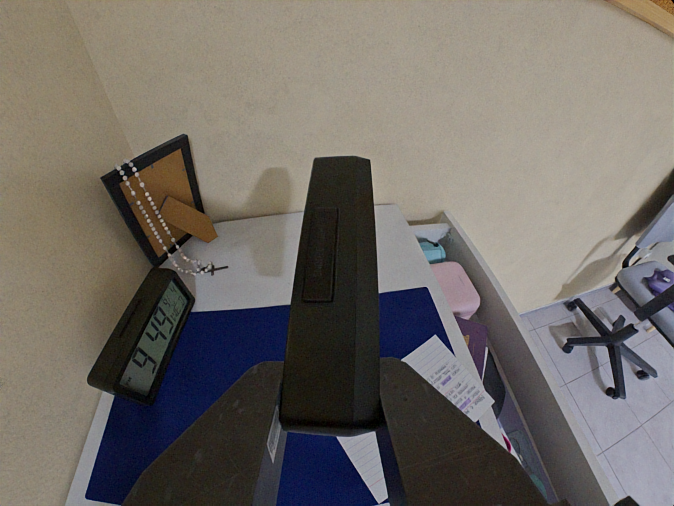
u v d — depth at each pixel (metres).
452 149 0.378
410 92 0.304
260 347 0.249
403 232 0.381
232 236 0.385
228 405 0.071
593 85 0.282
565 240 0.630
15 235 0.130
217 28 0.212
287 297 0.298
